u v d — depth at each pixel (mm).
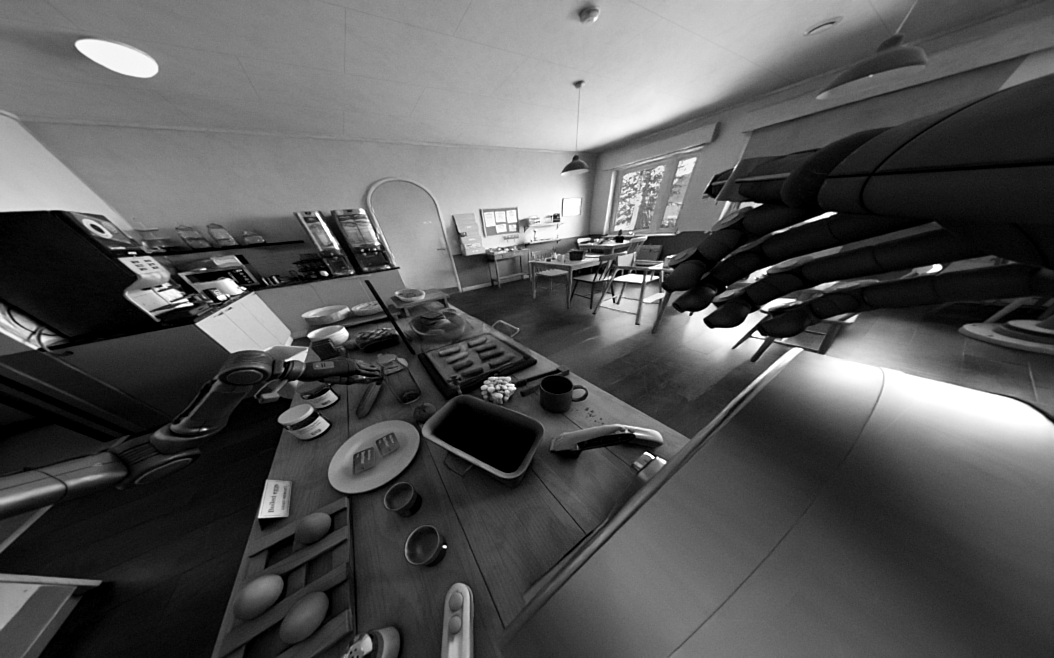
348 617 281
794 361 142
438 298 1388
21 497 334
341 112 2115
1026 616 57
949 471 80
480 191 3642
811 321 118
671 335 2128
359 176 2848
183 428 461
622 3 1310
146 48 1288
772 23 1573
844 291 113
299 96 1831
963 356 1516
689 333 2131
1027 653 54
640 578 89
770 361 1654
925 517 73
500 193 3813
